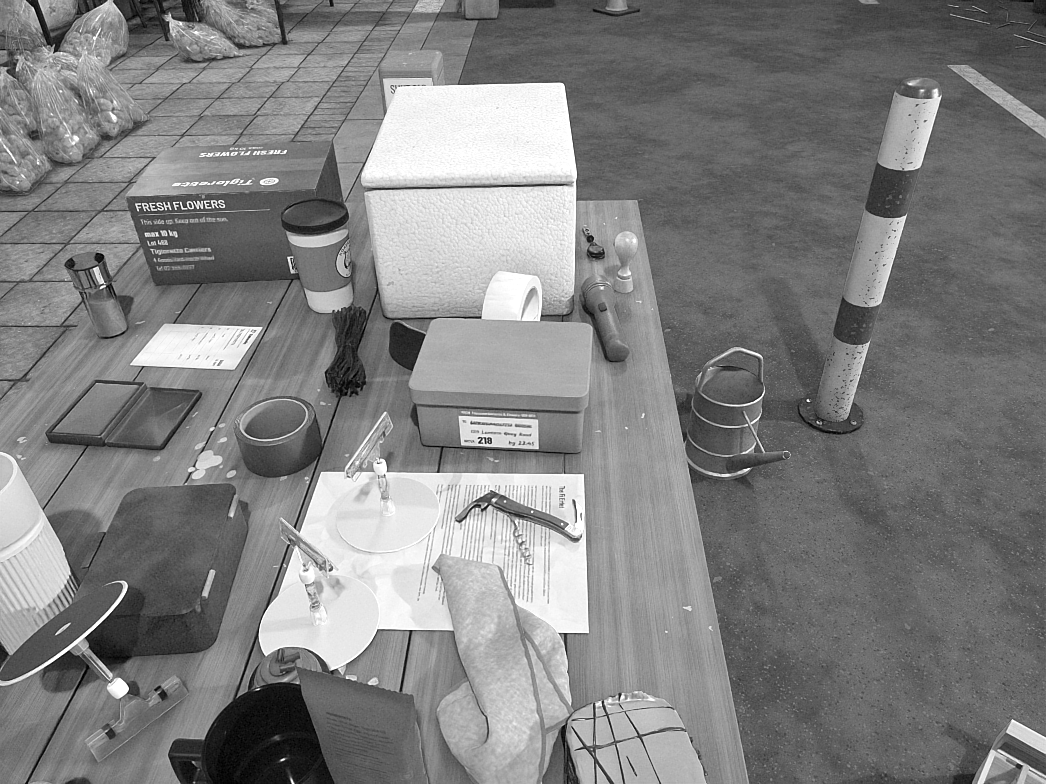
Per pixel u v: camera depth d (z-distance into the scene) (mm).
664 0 6247
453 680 696
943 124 3938
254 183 1200
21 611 692
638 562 795
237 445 951
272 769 630
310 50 5342
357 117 4240
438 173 1032
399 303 1146
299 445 895
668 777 592
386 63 1616
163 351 1112
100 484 904
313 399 1019
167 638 706
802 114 4106
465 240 1085
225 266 1247
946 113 4061
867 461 2041
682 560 795
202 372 1072
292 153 1292
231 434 968
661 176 3521
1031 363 2356
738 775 624
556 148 1086
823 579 1747
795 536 1847
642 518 842
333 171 1322
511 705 649
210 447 950
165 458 936
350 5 6390
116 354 1111
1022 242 2951
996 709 1498
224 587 760
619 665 703
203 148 1318
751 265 2866
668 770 596
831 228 3081
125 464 929
